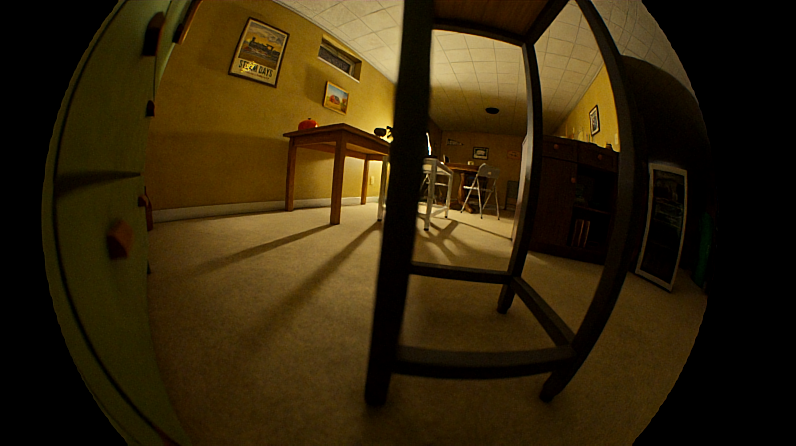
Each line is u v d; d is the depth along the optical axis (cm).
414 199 19.4
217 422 13.7
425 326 49.2
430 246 122.5
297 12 138.4
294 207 207.1
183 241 76.5
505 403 23.4
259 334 37.8
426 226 165.2
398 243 20.3
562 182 106.8
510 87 252.5
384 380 23.9
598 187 109.5
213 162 127.5
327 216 183.3
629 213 14.2
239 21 98.0
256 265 71.2
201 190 123.1
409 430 20.8
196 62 86.3
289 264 77.4
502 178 523.8
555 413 16.4
